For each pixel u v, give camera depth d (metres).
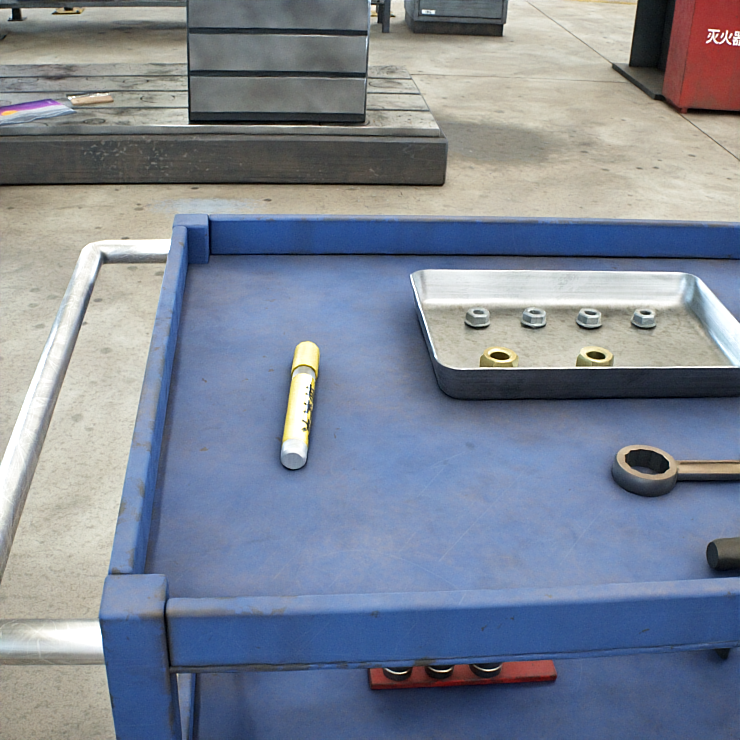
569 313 0.817
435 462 0.628
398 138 3.438
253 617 0.456
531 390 0.688
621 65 5.366
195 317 0.783
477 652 0.481
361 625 0.465
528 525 0.577
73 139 3.315
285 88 3.353
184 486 0.593
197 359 0.726
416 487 0.604
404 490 0.601
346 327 0.780
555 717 0.866
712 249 0.934
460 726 0.854
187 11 3.220
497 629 0.475
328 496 0.592
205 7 3.195
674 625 0.487
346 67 3.339
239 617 0.455
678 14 4.580
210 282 0.840
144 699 0.474
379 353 0.746
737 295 0.871
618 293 0.830
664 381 0.694
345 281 0.854
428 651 0.477
